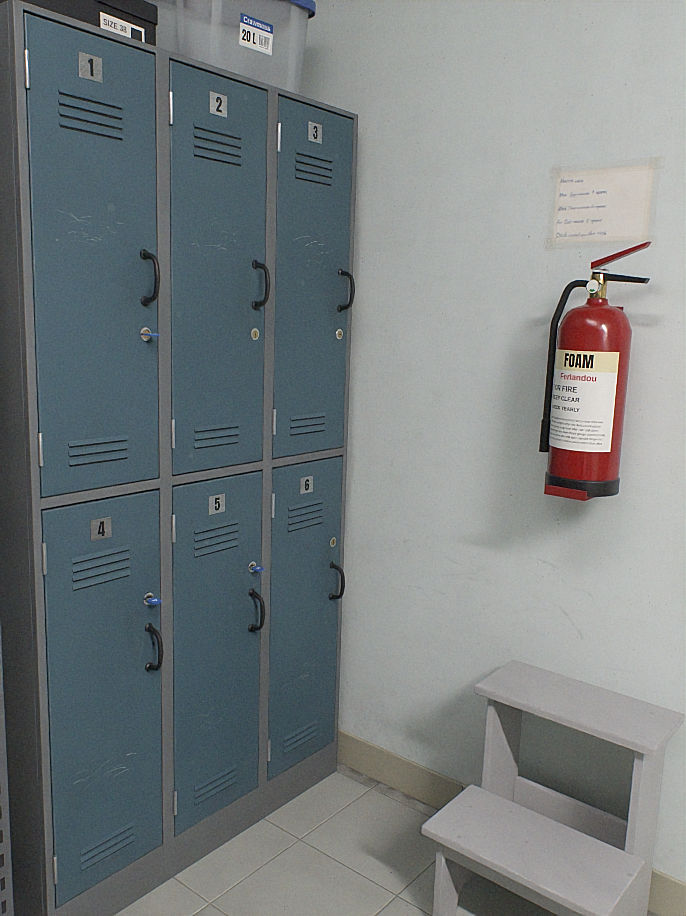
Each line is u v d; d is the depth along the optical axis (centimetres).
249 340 183.7
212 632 187.3
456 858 168.3
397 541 216.6
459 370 198.2
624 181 167.8
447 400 201.4
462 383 198.1
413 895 184.9
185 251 166.3
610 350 159.1
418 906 181.5
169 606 176.1
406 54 197.2
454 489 203.2
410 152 199.8
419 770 219.8
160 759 180.1
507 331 188.8
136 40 150.9
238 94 171.5
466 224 192.3
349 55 207.9
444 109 192.4
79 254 147.7
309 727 221.0
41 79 137.7
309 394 202.3
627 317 162.4
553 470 168.2
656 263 165.7
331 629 222.7
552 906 154.9
